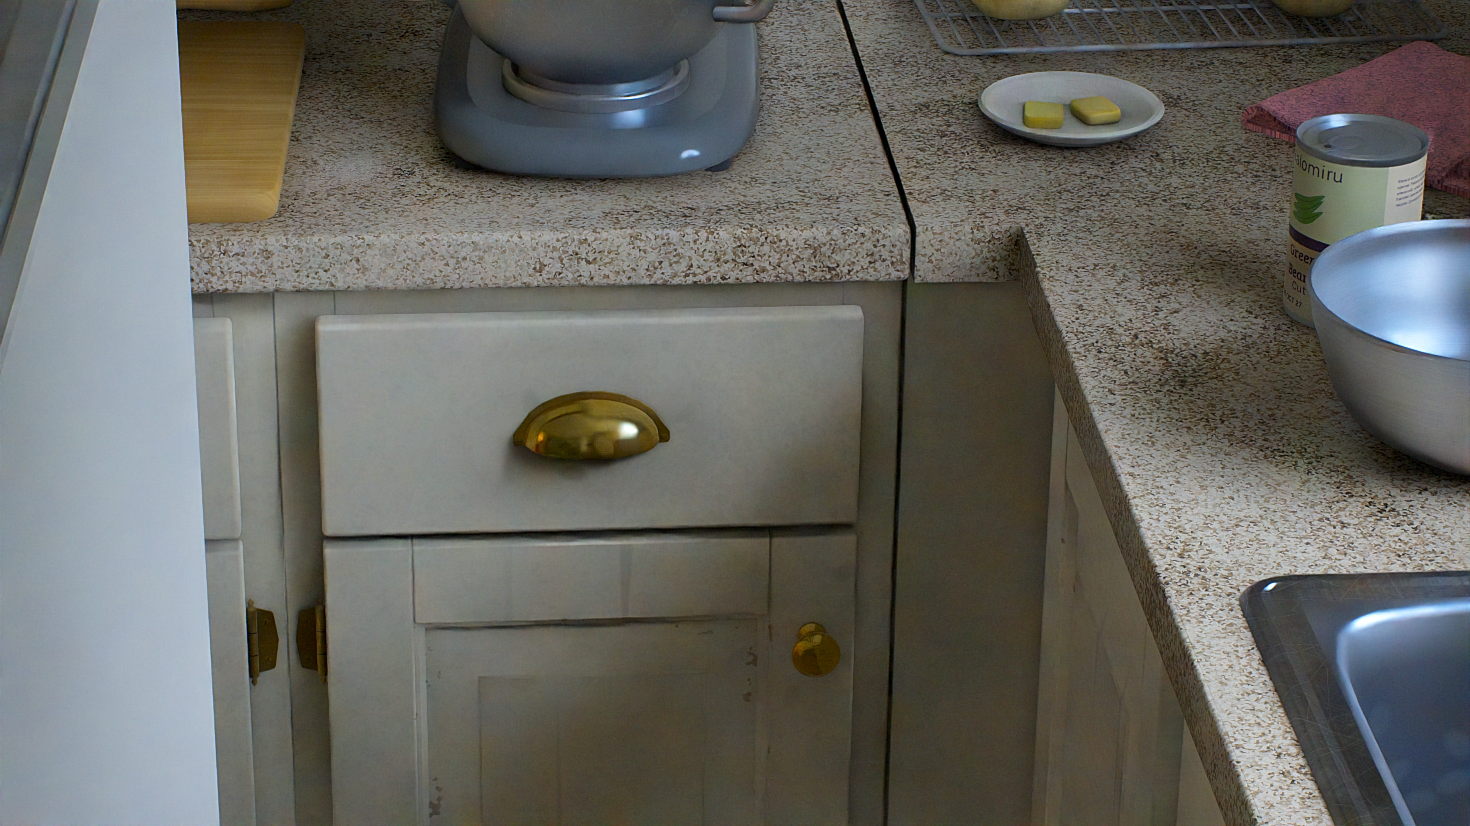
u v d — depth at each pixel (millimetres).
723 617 2408
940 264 2298
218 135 2360
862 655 2449
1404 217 2120
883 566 2422
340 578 2370
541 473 2350
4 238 619
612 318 2311
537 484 2353
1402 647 1836
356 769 2431
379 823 2450
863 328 2329
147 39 820
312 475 2360
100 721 704
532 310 2324
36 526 611
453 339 2305
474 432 2334
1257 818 1653
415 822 2452
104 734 710
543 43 2322
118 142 753
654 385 2330
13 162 649
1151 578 1882
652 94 2373
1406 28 2642
